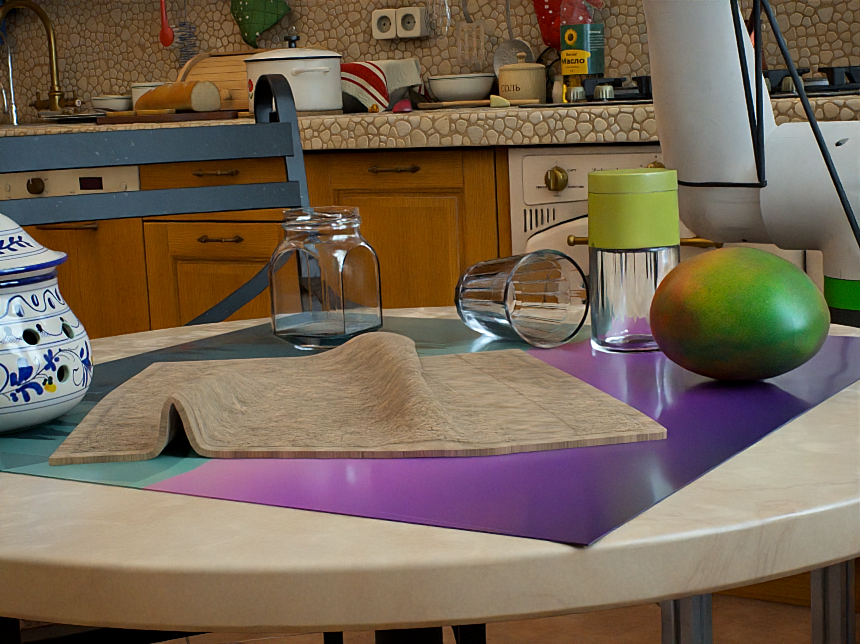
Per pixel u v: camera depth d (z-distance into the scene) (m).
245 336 1.297
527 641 2.648
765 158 1.608
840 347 1.114
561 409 0.923
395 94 3.459
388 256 3.056
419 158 2.983
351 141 3.011
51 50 4.069
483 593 0.663
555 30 3.360
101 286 3.478
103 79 4.160
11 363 0.918
